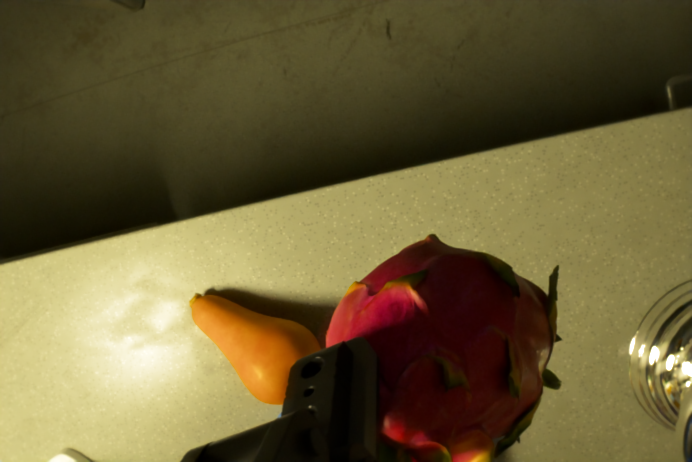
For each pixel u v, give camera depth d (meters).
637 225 0.407
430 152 1.318
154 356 0.476
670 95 0.602
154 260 0.462
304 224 0.441
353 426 0.116
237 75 1.349
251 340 0.405
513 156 0.412
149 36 1.361
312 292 0.448
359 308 0.160
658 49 1.212
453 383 0.136
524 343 0.161
